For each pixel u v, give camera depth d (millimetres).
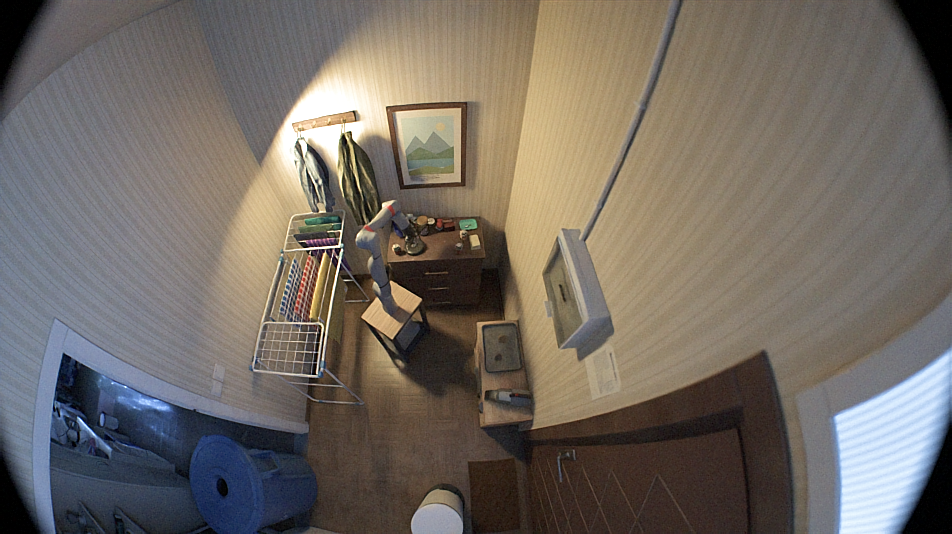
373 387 2190
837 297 137
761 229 267
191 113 822
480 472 1836
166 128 682
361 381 2211
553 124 1076
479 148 1680
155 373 647
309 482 1563
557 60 915
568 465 1059
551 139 1123
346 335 2436
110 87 290
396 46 1098
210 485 899
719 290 363
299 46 980
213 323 1102
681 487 393
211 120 986
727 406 304
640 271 608
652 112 481
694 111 361
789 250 217
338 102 1305
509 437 2002
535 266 1519
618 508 613
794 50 118
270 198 1706
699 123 357
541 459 1469
